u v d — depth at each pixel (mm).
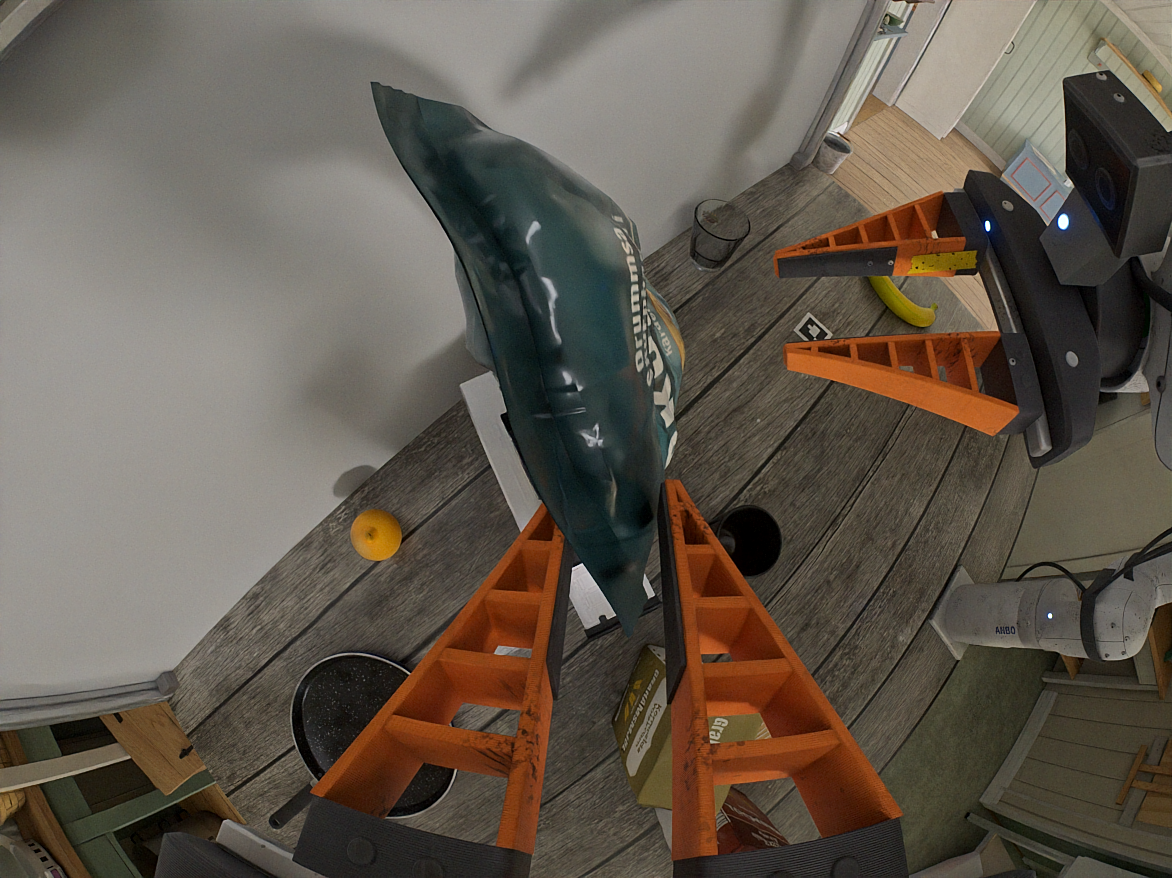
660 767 263
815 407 557
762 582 488
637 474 107
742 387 565
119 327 153
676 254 632
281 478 381
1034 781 678
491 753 54
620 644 469
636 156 398
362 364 360
